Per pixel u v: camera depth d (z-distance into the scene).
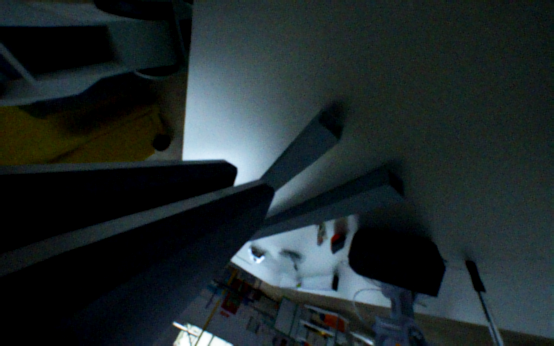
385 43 0.154
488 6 0.121
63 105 0.948
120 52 0.384
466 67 0.145
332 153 0.261
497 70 0.140
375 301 0.673
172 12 0.452
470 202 0.229
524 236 0.232
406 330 0.306
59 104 0.928
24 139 1.063
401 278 0.318
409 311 0.334
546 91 0.137
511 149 0.172
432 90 0.164
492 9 0.121
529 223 0.217
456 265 0.330
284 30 0.177
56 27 0.325
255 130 0.291
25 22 0.273
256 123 0.279
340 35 0.163
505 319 0.395
